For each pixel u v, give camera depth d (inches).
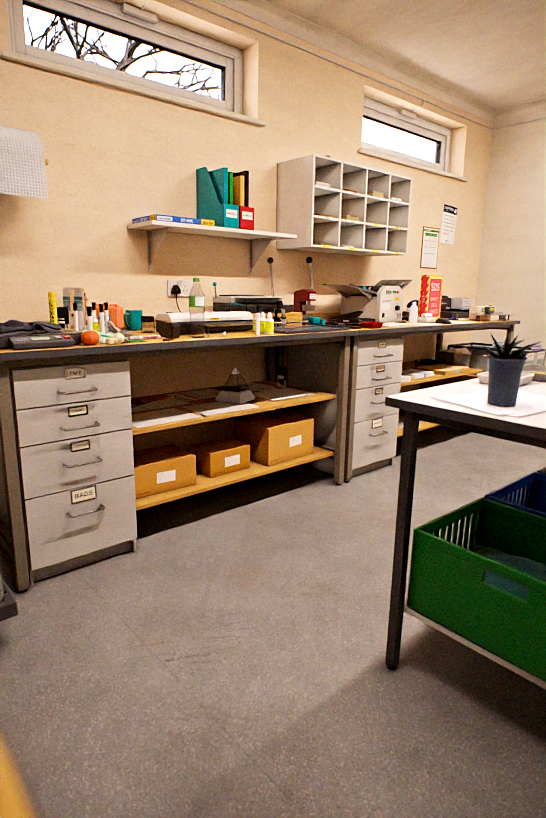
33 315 92.04
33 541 72.88
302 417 111.31
